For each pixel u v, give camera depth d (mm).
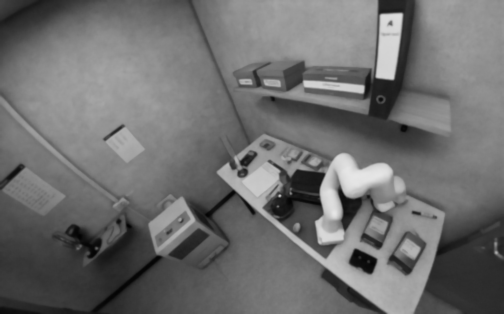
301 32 653
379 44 289
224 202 2173
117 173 1149
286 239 1574
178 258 1216
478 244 375
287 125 1239
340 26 514
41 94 622
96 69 808
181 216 1267
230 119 1752
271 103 1206
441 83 369
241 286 1328
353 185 417
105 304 1342
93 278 1189
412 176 656
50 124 712
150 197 1433
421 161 579
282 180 1025
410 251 513
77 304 1088
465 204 472
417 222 599
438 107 359
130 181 1249
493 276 339
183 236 1174
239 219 1920
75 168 888
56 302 913
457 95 346
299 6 566
